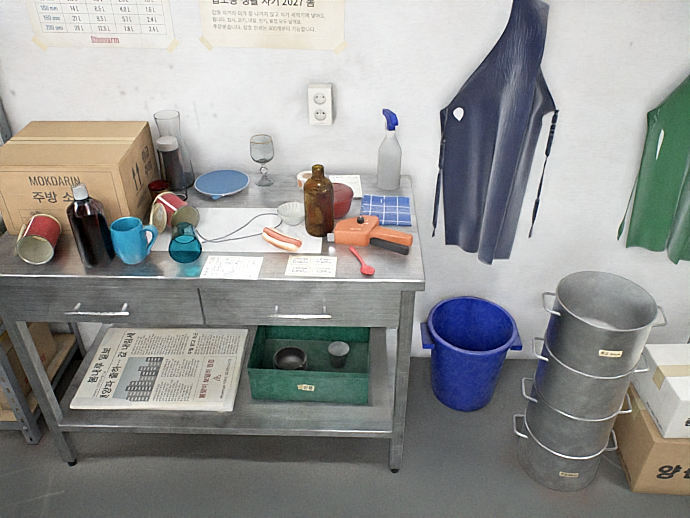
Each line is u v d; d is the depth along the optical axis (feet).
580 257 7.196
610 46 5.789
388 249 5.327
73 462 6.796
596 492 6.510
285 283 5.083
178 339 7.393
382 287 5.076
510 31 5.547
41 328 7.371
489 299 7.604
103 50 5.958
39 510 6.376
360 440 7.083
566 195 6.724
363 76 6.025
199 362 7.064
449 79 6.016
